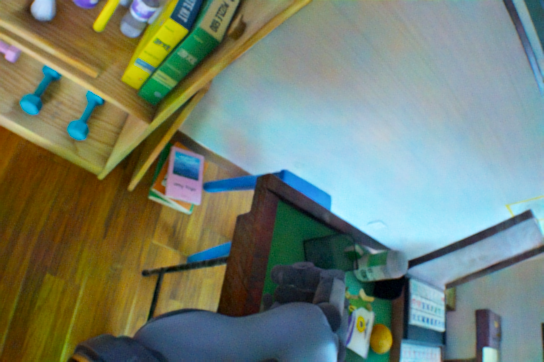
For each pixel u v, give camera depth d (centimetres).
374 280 80.2
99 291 109.0
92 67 74.1
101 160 112.9
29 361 86.5
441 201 157.0
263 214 65.7
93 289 107.8
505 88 92.3
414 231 190.5
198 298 135.0
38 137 99.7
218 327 14.3
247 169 159.6
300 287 23.9
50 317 95.2
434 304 98.3
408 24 82.0
